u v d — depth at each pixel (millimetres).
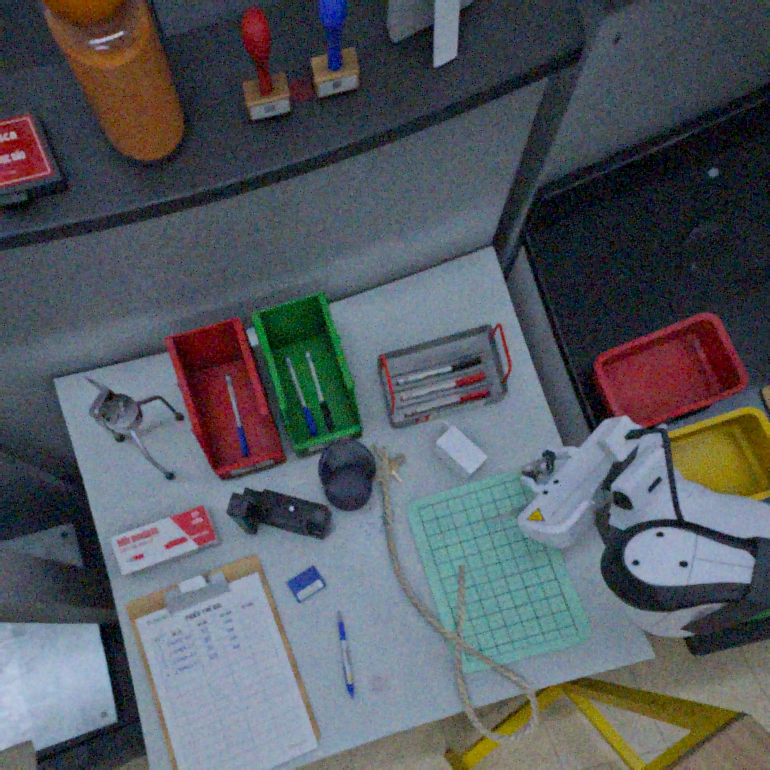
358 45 616
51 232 600
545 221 854
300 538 817
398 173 703
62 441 1062
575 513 667
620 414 777
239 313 843
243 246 726
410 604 795
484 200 798
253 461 792
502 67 607
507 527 807
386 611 794
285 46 618
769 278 838
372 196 720
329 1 539
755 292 836
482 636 781
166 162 603
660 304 839
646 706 993
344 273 832
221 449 841
